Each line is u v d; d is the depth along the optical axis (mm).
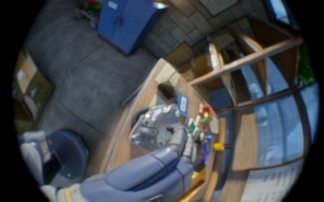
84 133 679
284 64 220
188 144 93
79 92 740
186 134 99
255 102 508
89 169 551
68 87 640
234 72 925
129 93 1188
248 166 331
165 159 56
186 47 1075
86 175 486
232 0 414
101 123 851
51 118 405
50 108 416
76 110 677
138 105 300
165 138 190
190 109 482
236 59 728
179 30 1113
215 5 595
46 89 334
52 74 462
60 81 559
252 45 305
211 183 433
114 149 210
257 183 170
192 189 312
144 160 53
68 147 378
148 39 1381
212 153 549
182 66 1126
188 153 79
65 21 460
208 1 585
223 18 709
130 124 264
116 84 1092
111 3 519
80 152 448
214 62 547
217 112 829
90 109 801
